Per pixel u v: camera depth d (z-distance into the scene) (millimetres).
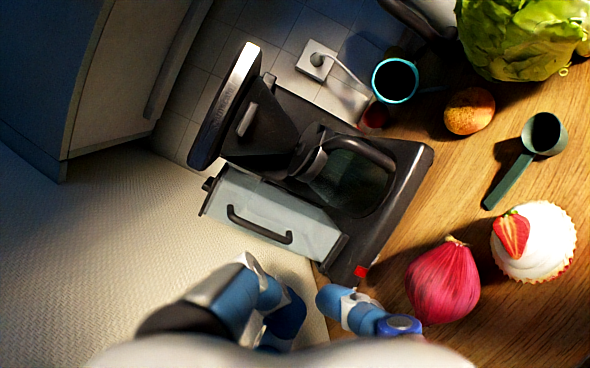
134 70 403
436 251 161
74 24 250
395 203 277
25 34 252
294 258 484
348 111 598
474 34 149
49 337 133
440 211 231
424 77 371
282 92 410
